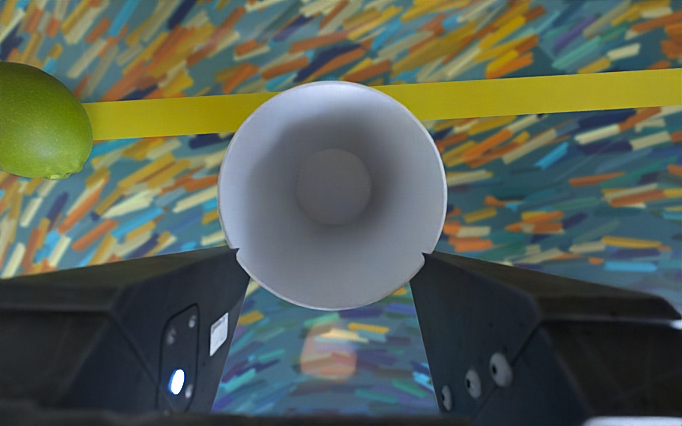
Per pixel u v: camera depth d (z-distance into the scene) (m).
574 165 0.233
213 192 0.230
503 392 0.065
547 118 0.230
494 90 0.227
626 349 0.051
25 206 0.229
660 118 0.231
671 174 0.235
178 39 0.220
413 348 0.244
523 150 0.232
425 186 0.135
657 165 0.234
